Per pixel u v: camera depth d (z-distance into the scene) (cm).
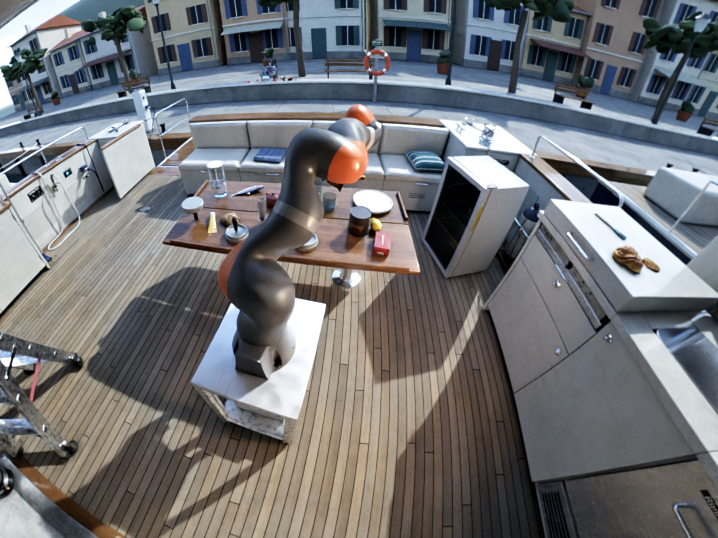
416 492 73.3
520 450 67.7
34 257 229.8
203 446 112.9
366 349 146.8
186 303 199.1
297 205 66.8
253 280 65.6
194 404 133.9
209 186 199.5
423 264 192.4
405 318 157.9
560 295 75.4
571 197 110.8
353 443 102.9
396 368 131.6
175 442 115.3
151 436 118.2
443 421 97.6
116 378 149.8
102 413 129.2
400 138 248.0
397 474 83.6
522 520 43.0
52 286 226.3
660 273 36.9
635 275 42.2
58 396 136.8
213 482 96.3
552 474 43.9
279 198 71.6
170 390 142.2
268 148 309.7
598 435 34.3
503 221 140.2
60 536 66.0
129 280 225.6
